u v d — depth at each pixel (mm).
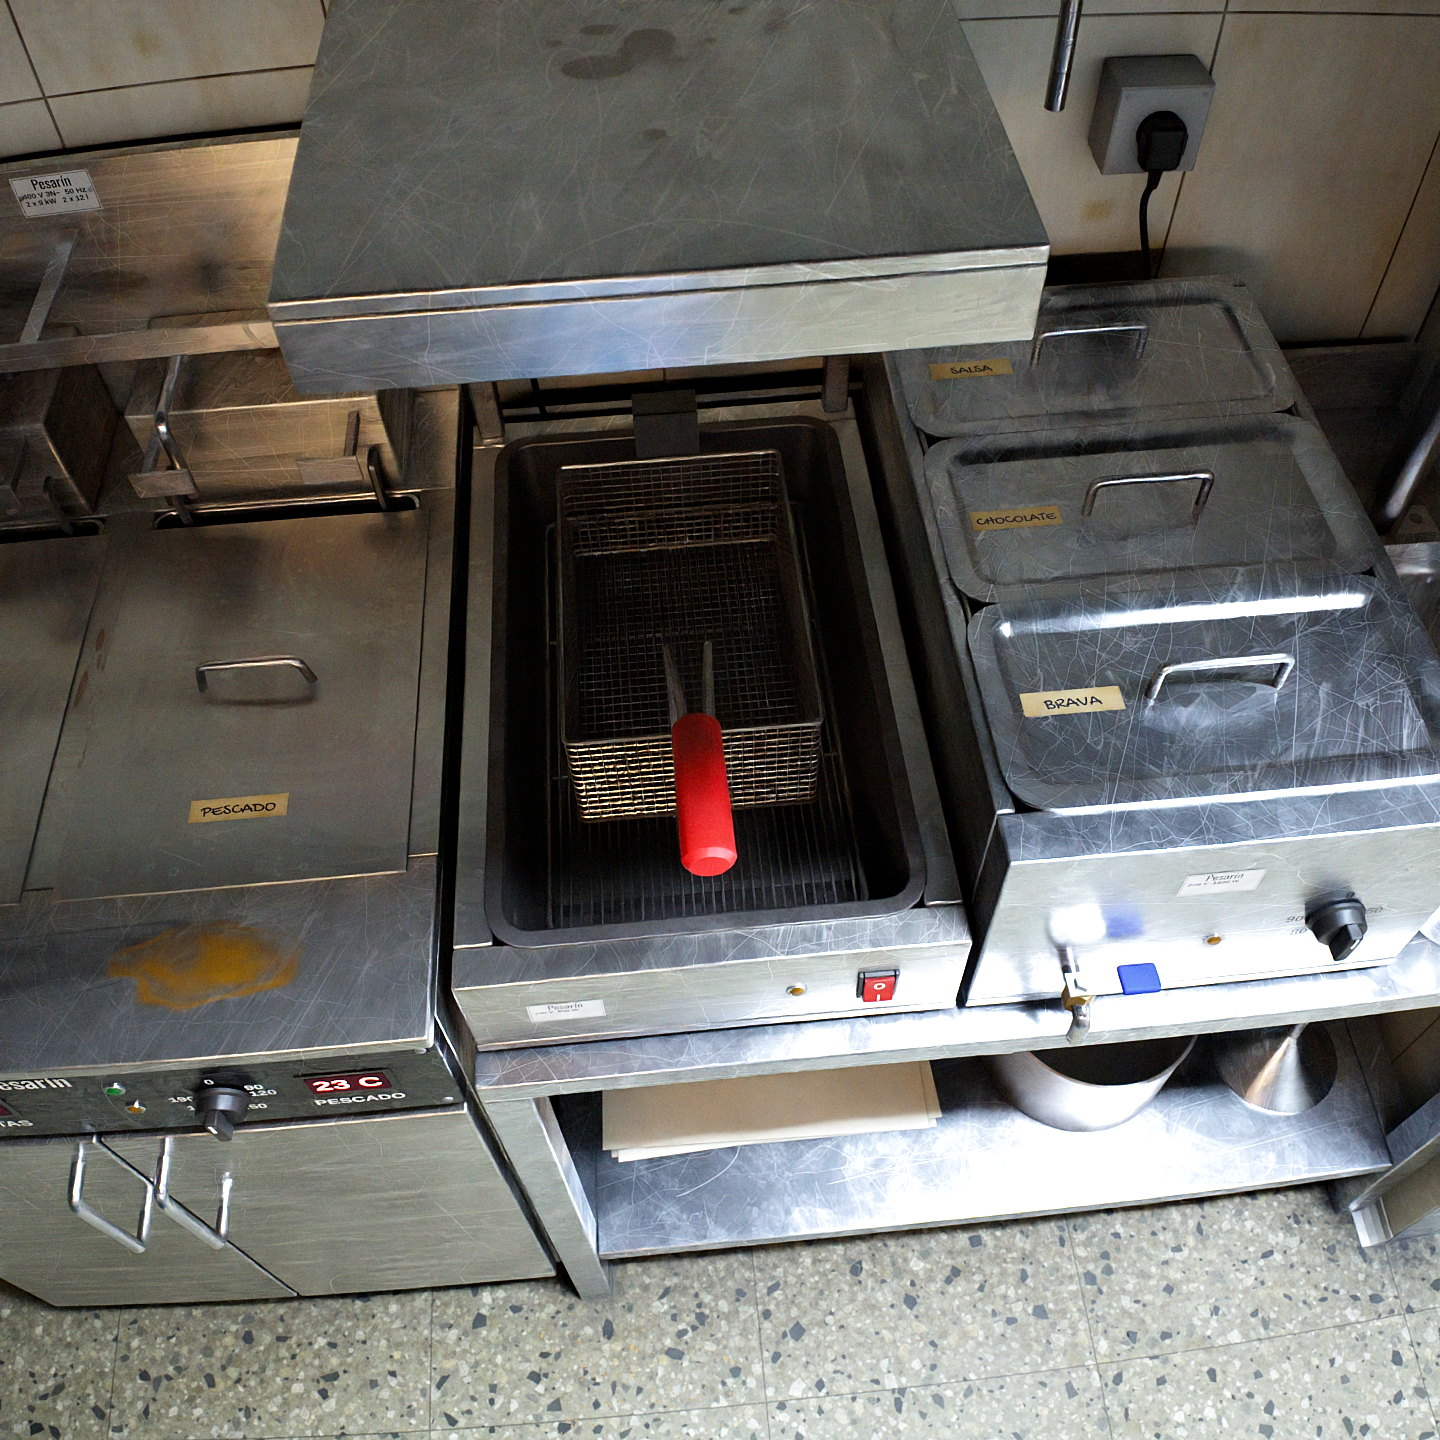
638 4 764
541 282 609
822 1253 1639
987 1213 1471
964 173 652
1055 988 1005
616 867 1077
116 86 1063
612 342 639
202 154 1080
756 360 656
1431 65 1137
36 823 1012
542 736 1155
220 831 1003
